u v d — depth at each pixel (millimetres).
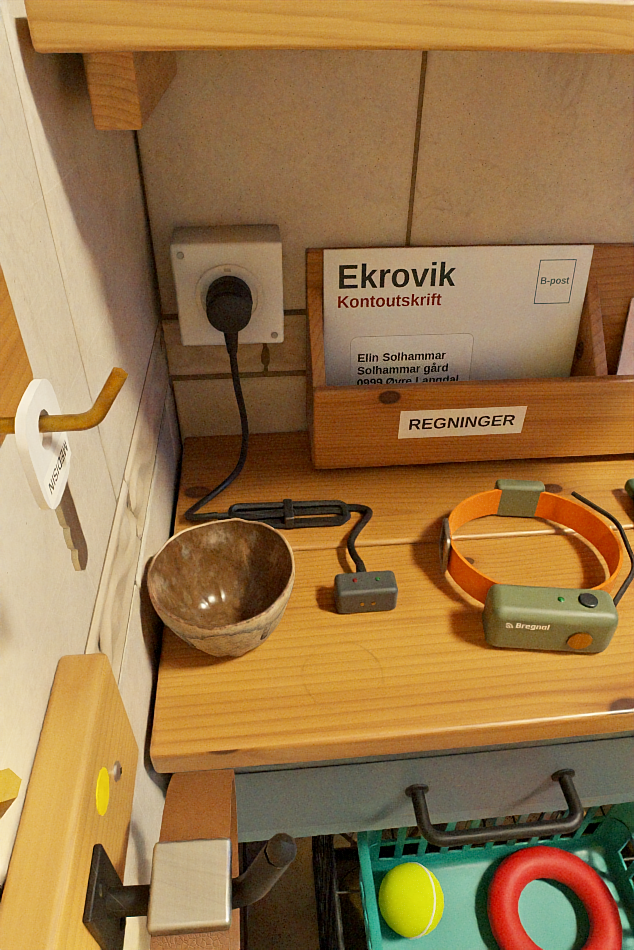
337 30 237
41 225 252
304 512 538
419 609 464
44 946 170
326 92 458
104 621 323
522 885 654
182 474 585
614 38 246
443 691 412
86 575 291
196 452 610
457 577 472
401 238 530
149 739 408
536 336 570
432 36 241
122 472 375
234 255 481
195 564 451
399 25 238
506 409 548
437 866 689
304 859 1199
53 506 144
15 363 176
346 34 238
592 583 485
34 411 136
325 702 405
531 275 542
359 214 515
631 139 497
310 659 430
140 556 421
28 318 233
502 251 530
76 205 303
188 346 575
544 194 518
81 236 310
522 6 237
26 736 209
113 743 247
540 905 660
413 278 534
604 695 410
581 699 408
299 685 415
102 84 274
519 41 244
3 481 203
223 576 461
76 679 237
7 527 205
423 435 557
